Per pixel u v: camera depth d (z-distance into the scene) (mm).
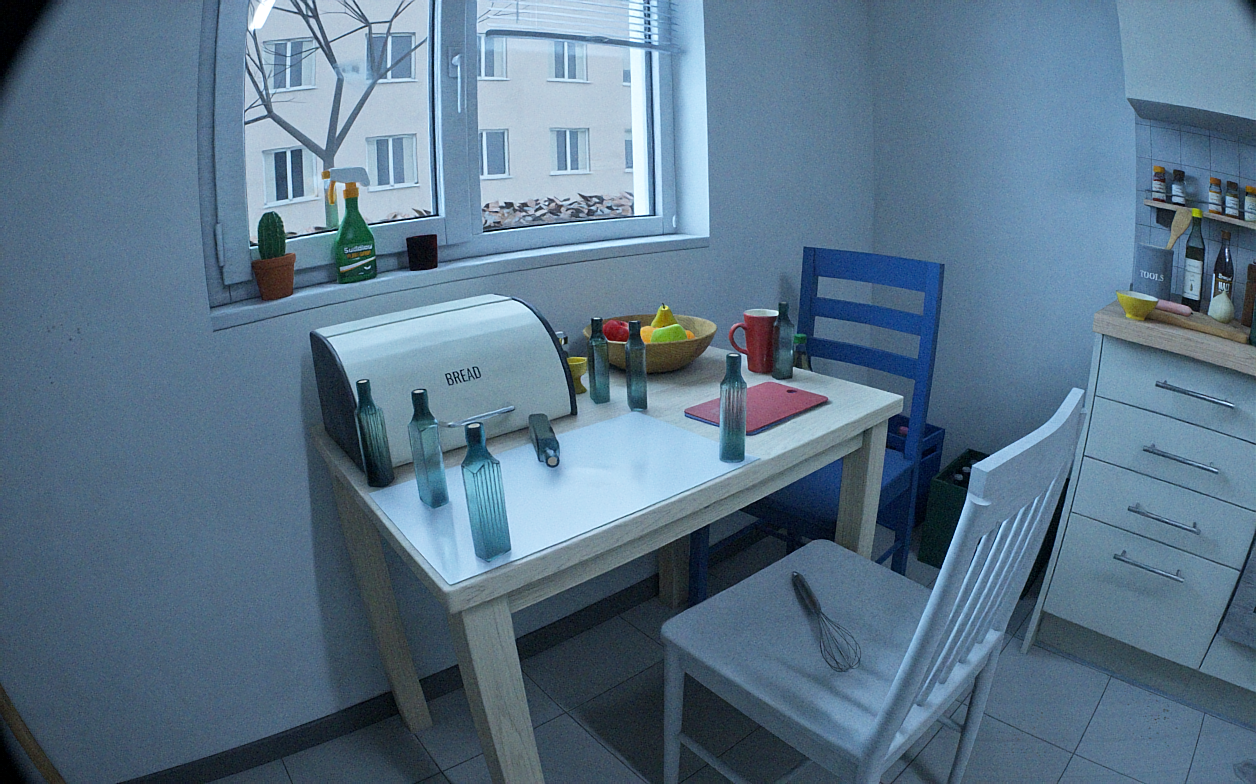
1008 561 791
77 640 830
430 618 1396
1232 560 965
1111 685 1265
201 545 1010
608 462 939
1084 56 1389
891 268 1566
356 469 929
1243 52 807
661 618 1760
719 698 1449
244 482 1054
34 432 738
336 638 1244
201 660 1033
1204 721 1031
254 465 1062
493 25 1221
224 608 1059
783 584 1123
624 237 1649
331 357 918
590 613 1703
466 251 1380
